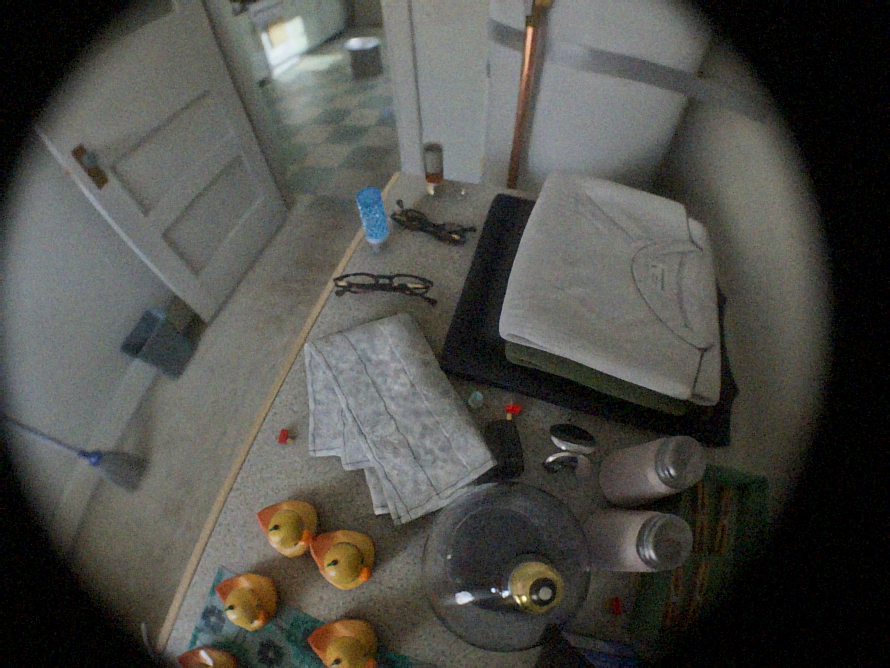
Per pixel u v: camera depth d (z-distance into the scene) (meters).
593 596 0.234
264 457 0.331
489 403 0.345
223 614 0.244
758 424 0.329
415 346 0.352
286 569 0.270
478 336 0.366
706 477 0.265
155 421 1.295
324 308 0.427
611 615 0.222
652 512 0.201
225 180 1.417
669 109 0.471
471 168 1.308
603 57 0.413
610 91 0.455
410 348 0.348
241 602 0.219
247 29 2.779
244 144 1.438
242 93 1.344
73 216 0.908
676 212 0.368
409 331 0.361
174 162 1.135
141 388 1.345
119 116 0.848
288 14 3.191
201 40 1.010
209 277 1.478
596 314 0.310
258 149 1.534
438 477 0.295
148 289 1.312
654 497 0.222
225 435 1.249
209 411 1.309
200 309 1.470
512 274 0.347
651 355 0.278
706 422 0.285
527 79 0.479
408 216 0.482
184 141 1.144
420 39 0.932
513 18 0.460
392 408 0.320
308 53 3.880
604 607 0.225
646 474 0.218
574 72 0.456
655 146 0.541
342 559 0.239
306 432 0.343
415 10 0.853
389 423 0.312
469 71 0.980
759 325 0.371
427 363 0.344
